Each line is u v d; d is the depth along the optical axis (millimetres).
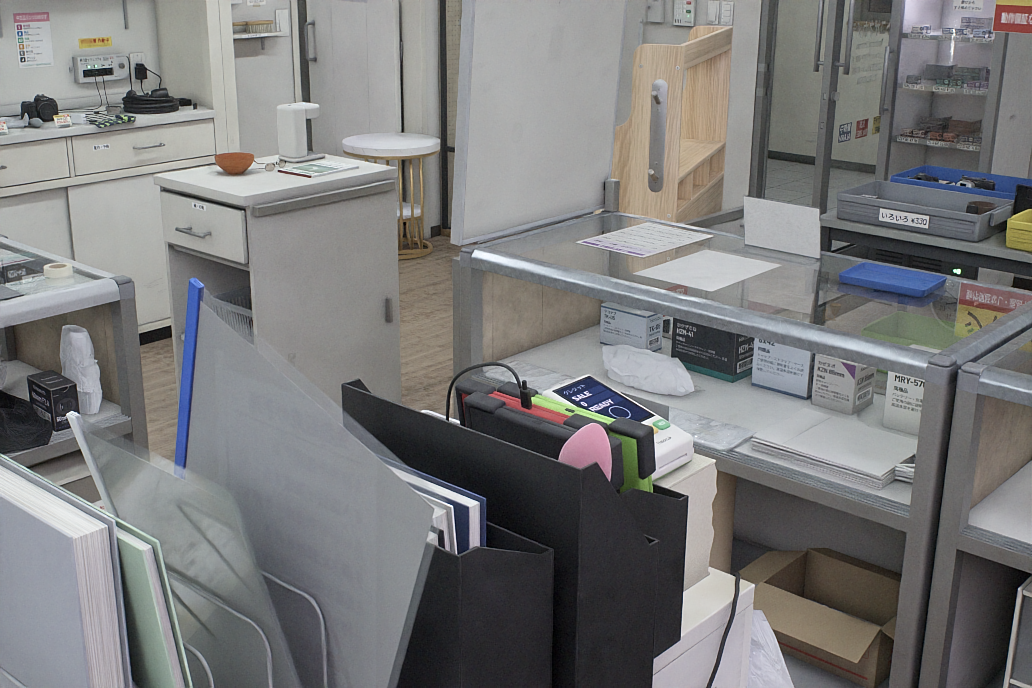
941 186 4420
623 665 1205
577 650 1138
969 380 2274
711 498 1509
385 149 6254
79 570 857
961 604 2535
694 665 1454
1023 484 2563
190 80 5294
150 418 4430
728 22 6781
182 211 3819
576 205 3377
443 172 6871
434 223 6950
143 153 4965
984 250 3939
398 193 6894
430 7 6576
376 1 6664
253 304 3717
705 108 4806
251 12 5749
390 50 6667
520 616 1086
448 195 6962
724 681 1522
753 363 3070
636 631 1210
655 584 1218
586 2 3161
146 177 5010
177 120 5032
